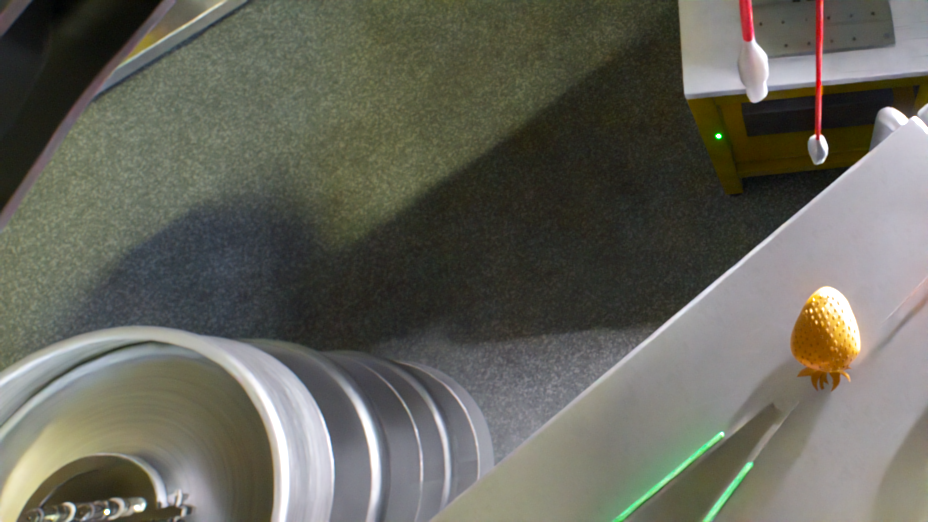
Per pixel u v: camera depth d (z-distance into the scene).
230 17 1.484
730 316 0.437
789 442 0.416
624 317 1.320
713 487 0.408
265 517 0.773
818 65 0.439
